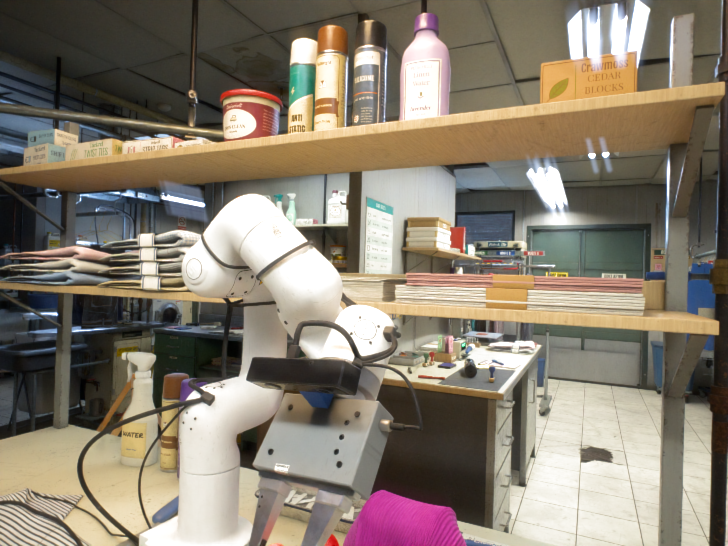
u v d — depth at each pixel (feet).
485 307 2.383
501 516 7.793
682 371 2.353
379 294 2.664
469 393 7.253
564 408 17.615
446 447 7.423
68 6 8.191
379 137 2.692
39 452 4.245
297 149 3.002
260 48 9.662
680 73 2.639
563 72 2.518
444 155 3.037
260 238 1.938
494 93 11.576
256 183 14.573
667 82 10.609
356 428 1.533
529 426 11.267
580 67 2.485
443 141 2.731
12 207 21.919
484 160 3.132
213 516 2.067
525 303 2.301
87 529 3.013
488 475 7.139
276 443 1.652
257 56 9.991
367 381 1.676
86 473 3.838
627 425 15.712
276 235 1.939
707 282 13.454
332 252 12.808
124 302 14.865
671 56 2.692
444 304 2.472
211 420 2.059
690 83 2.618
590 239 22.578
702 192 20.526
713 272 2.556
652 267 21.205
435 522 2.119
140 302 15.488
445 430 7.436
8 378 19.649
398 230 9.786
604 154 13.141
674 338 2.624
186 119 14.509
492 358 10.206
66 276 3.748
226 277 2.086
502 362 9.587
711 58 9.551
